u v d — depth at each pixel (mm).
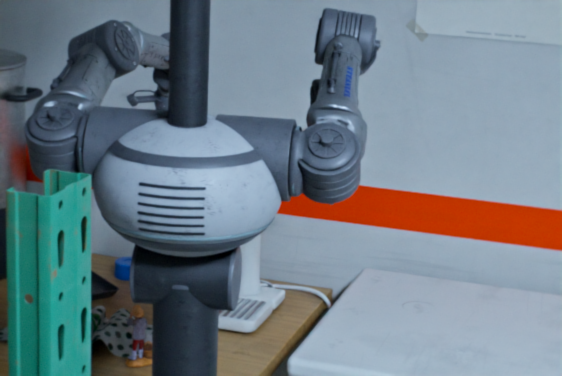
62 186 886
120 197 1689
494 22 2434
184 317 1790
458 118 2501
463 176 2525
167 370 1816
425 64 2495
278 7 2557
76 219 864
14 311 853
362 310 2336
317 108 1787
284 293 2565
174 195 1661
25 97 2528
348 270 2646
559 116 2441
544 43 2415
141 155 1689
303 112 2594
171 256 1786
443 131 2516
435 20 2467
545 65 2426
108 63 1954
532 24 2413
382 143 2559
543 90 2438
